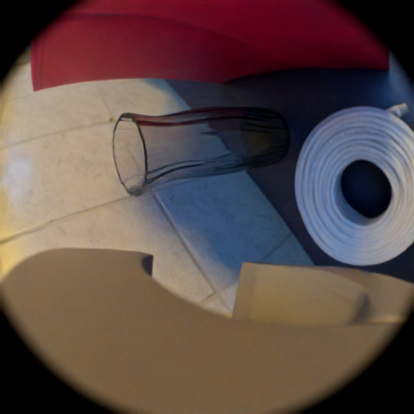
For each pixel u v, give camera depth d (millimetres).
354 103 184
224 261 350
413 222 123
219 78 271
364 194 207
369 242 165
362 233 172
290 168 277
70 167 318
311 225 217
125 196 340
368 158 155
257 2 76
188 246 340
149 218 337
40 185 271
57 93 404
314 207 208
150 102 534
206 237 364
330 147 179
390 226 146
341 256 195
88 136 375
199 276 315
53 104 378
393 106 142
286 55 171
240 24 109
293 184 280
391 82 137
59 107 382
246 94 293
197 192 415
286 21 97
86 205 297
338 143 172
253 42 144
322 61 172
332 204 193
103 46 110
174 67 196
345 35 94
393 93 141
